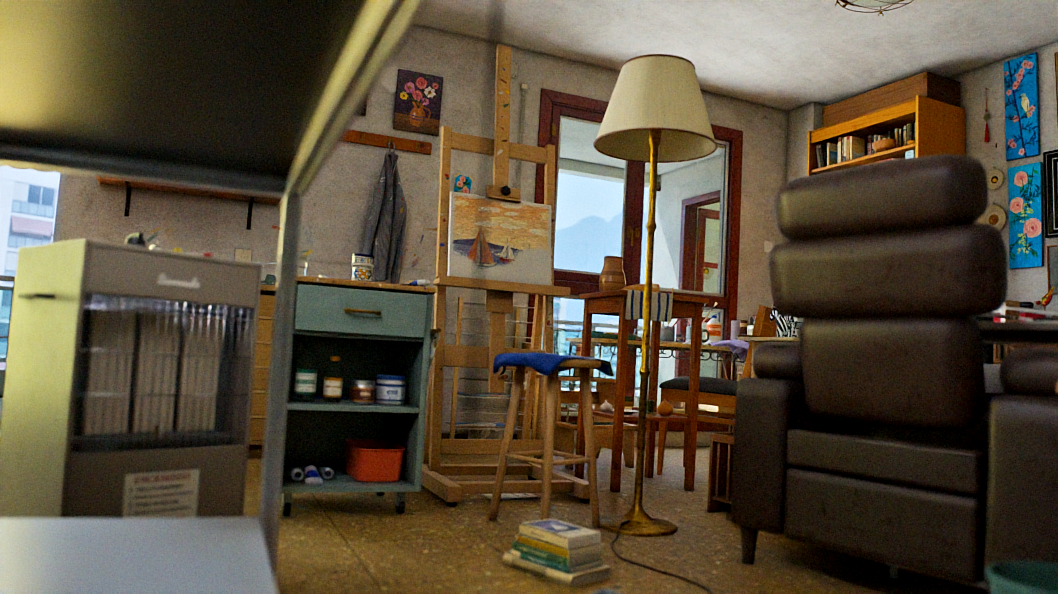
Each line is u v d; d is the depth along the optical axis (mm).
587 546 1904
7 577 946
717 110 5311
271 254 4085
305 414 2744
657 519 2561
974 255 1615
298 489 2347
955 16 3888
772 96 5289
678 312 3344
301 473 2428
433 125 4459
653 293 3265
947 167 1644
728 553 2241
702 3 3973
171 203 3896
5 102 1007
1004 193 4314
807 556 2246
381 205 4217
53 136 1182
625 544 2291
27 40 780
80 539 1150
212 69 849
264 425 3457
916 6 3818
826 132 5092
